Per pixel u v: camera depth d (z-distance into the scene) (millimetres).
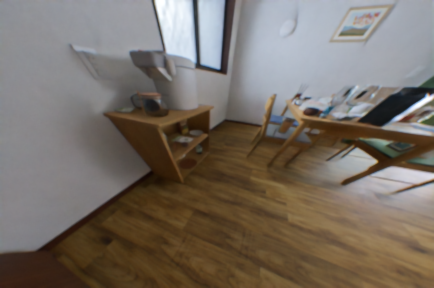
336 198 859
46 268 390
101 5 385
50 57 338
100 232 583
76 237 559
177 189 837
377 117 577
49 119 379
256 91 1749
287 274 496
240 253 546
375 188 975
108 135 553
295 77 1471
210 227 635
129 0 440
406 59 1094
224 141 1558
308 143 883
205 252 541
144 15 499
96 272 465
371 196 897
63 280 375
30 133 357
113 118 503
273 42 1309
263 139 990
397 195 923
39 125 366
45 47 325
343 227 681
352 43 1131
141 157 766
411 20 949
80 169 505
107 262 492
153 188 832
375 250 592
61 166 448
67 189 492
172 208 713
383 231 676
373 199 873
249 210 734
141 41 526
